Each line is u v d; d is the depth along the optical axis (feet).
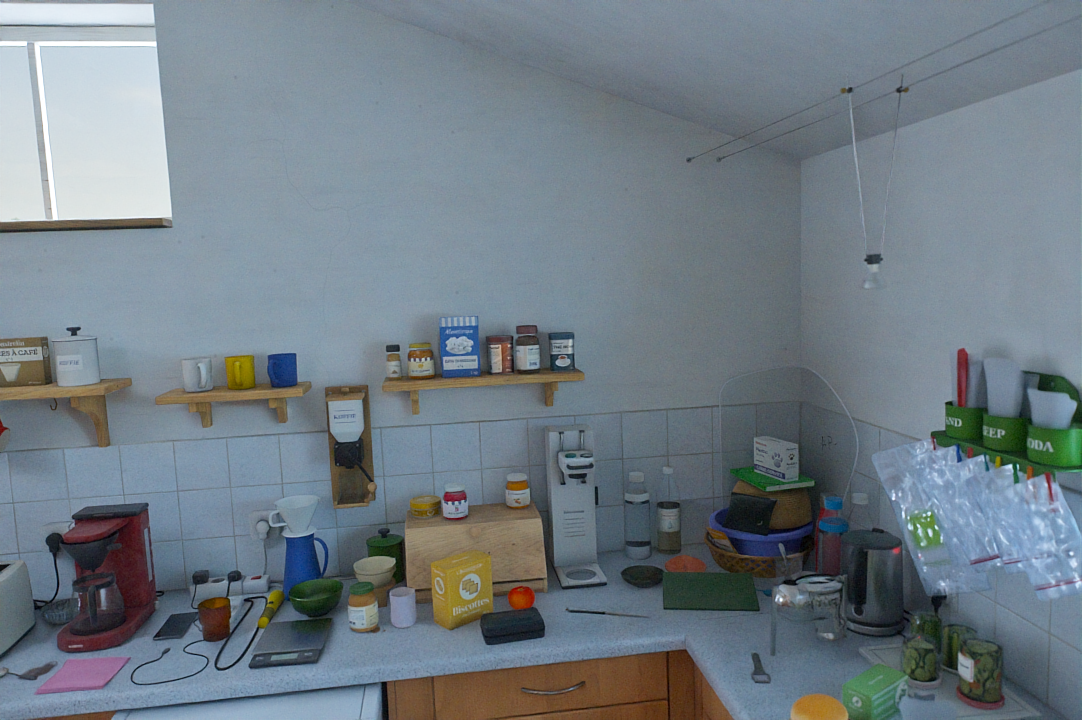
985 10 4.394
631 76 7.253
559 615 6.917
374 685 6.160
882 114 6.378
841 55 5.508
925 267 6.332
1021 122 5.225
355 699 5.972
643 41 6.319
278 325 7.757
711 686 5.863
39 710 5.787
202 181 7.519
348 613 6.755
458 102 7.777
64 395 6.923
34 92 7.826
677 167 8.151
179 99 7.416
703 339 8.391
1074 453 4.663
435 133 7.777
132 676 6.119
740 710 5.340
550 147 7.950
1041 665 5.272
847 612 6.413
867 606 6.279
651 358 8.332
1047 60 4.745
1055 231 4.994
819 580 6.239
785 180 8.334
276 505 7.486
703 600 6.999
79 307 7.480
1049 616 5.181
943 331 6.151
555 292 8.108
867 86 5.910
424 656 6.260
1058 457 4.687
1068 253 4.901
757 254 8.373
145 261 7.521
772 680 5.694
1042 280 5.123
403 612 6.748
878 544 6.260
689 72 6.711
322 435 7.897
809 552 7.576
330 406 7.579
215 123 7.482
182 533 7.804
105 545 6.627
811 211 8.163
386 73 7.653
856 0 4.697
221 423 7.778
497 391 8.131
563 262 8.089
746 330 8.446
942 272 6.125
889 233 6.802
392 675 6.138
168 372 7.656
